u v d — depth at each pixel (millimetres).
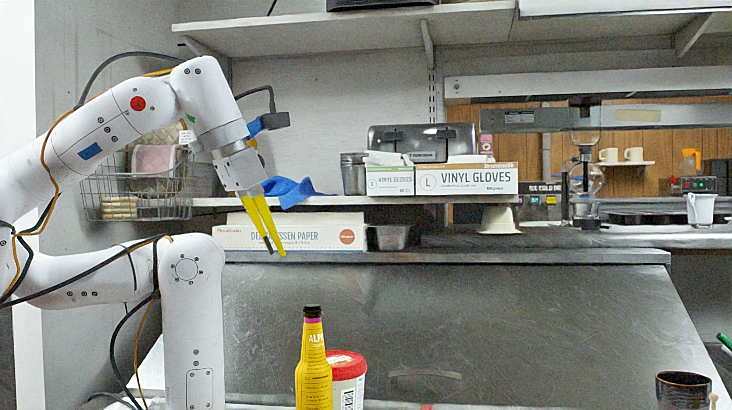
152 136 1566
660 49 1647
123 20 1599
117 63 1572
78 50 1411
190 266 892
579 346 1118
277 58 1853
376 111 1804
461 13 1434
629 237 1434
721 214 1686
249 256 1485
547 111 1746
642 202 1977
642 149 3930
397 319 1241
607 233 1450
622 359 1076
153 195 1558
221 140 847
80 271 881
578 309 1215
